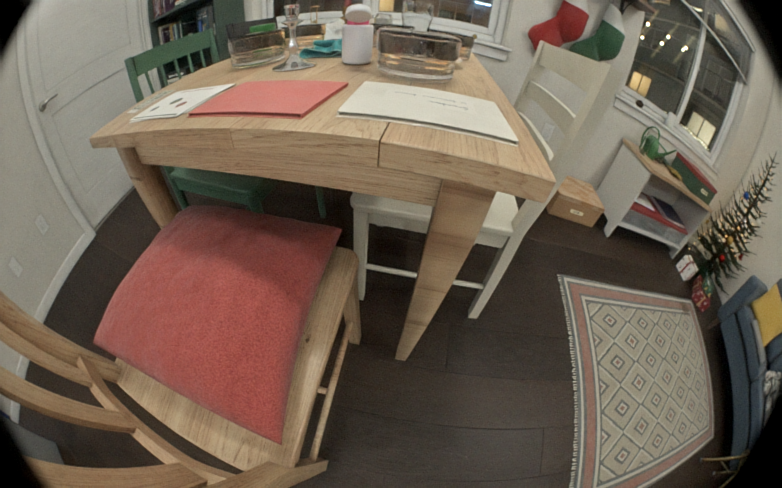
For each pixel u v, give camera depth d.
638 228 1.181
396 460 0.565
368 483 0.509
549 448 0.553
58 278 0.655
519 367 0.770
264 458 0.242
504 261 0.653
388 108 0.249
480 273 1.047
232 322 0.262
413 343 0.646
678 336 0.760
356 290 0.574
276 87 0.302
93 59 0.583
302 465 0.301
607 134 1.165
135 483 0.063
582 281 1.032
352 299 0.570
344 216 1.221
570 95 1.100
